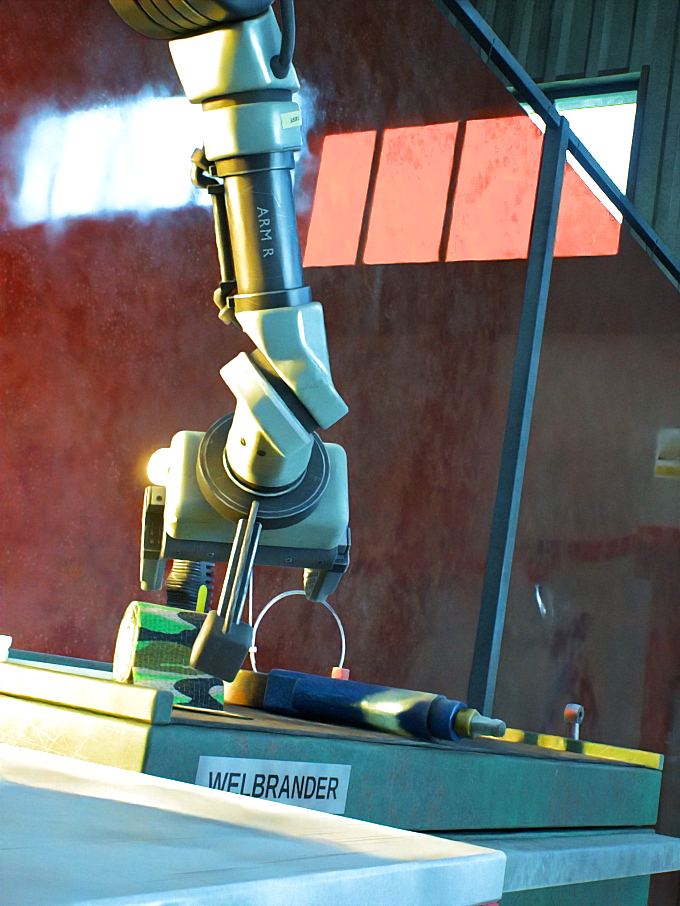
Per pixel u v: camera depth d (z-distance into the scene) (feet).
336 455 2.312
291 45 1.898
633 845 3.086
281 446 2.008
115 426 21.994
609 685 16.605
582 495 17.418
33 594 19.975
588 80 19.027
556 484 17.605
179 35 1.956
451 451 18.594
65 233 23.769
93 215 23.509
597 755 3.683
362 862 1.122
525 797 2.793
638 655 15.066
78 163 24.047
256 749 1.922
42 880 0.799
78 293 23.220
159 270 22.486
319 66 21.757
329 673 7.858
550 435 17.868
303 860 1.075
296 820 1.370
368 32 21.266
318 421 2.014
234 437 2.125
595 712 16.612
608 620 16.818
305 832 1.275
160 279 22.423
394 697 2.576
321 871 1.029
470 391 18.674
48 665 3.288
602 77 18.873
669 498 16.799
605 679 16.650
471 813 2.565
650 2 18.735
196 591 2.711
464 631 9.765
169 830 1.126
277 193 1.973
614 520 17.105
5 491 22.947
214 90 1.917
